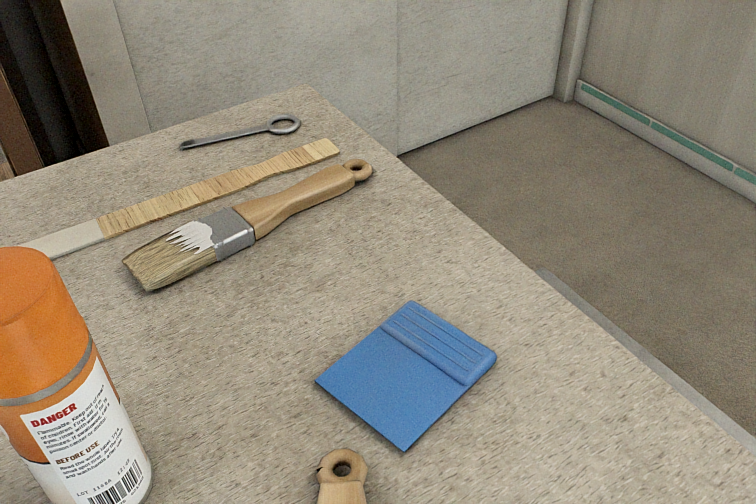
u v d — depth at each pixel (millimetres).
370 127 2017
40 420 296
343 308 479
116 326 471
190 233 516
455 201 2041
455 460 388
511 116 2392
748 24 1822
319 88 1837
